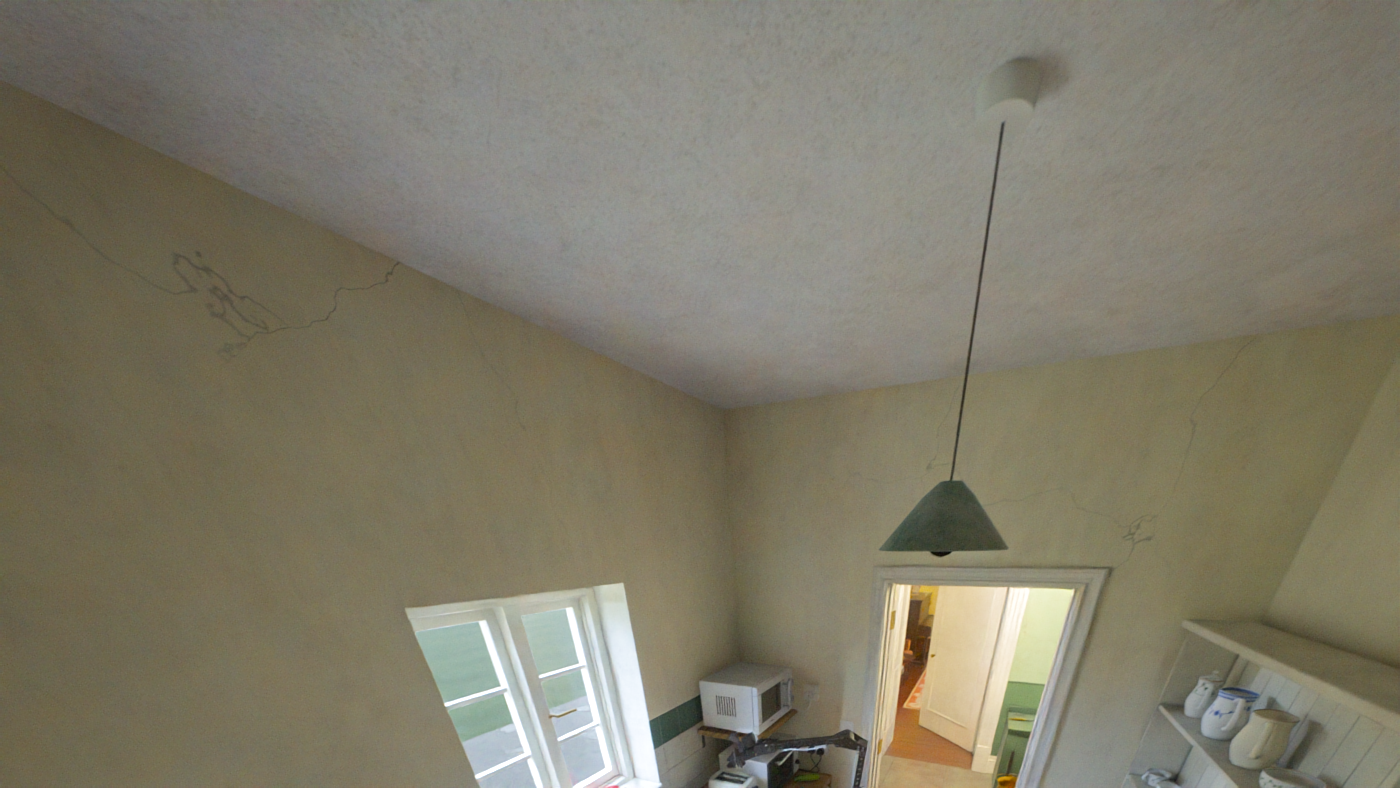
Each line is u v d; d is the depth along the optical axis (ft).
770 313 3.992
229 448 2.667
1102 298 3.813
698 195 2.621
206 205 2.441
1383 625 3.805
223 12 1.695
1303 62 1.926
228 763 2.901
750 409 6.723
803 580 7.597
